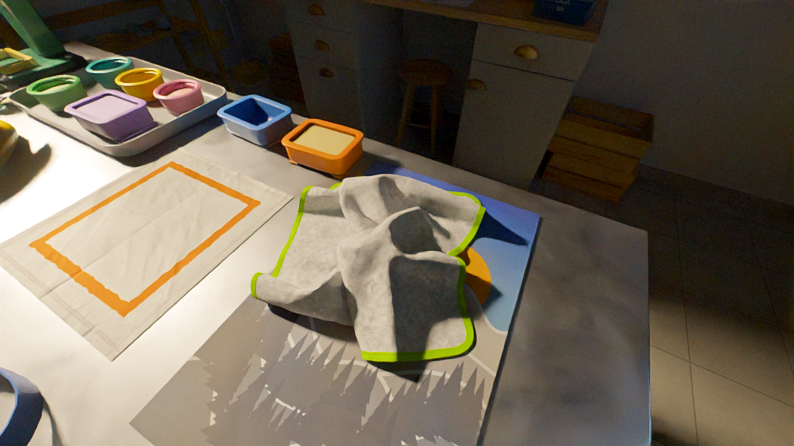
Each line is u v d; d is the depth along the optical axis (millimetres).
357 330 257
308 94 1933
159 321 271
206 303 284
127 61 552
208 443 212
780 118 1371
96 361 248
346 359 251
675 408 1009
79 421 221
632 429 225
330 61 1686
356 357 252
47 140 448
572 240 342
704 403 1021
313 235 334
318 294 256
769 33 1226
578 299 294
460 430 220
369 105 1871
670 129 1593
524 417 228
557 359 257
